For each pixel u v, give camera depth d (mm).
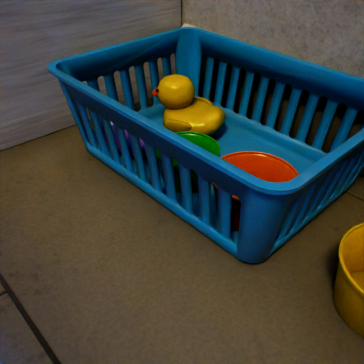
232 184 245
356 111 353
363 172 396
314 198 290
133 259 308
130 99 443
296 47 395
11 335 256
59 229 333
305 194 261
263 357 246
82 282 290
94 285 288
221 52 437
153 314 269
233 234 327
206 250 316
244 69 450
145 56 431
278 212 244
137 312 270
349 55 358
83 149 433
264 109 456
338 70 373
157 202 363
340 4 343
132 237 327
